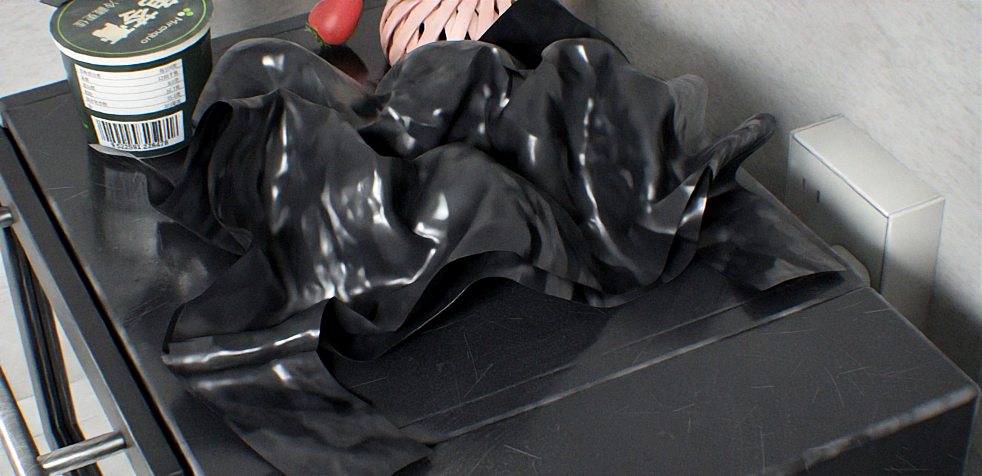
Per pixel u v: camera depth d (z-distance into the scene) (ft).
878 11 2.907
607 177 2.518
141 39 2.675
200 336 2.367
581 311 2.447
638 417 2.276
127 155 2.555
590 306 2.454
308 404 2.300
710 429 2.253
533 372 2.351
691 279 2.493
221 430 2.284
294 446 2.236
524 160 2.492
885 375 2.320
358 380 2.351
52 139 2.831
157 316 2.471
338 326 2.363
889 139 2.986
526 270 2.335
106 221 2.651
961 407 2.294
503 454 2.232
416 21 2.859
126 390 2.369
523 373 2.350
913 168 2.947
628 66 2.518
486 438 2.256
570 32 2.747
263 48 2.600
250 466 2.230
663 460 2.212
